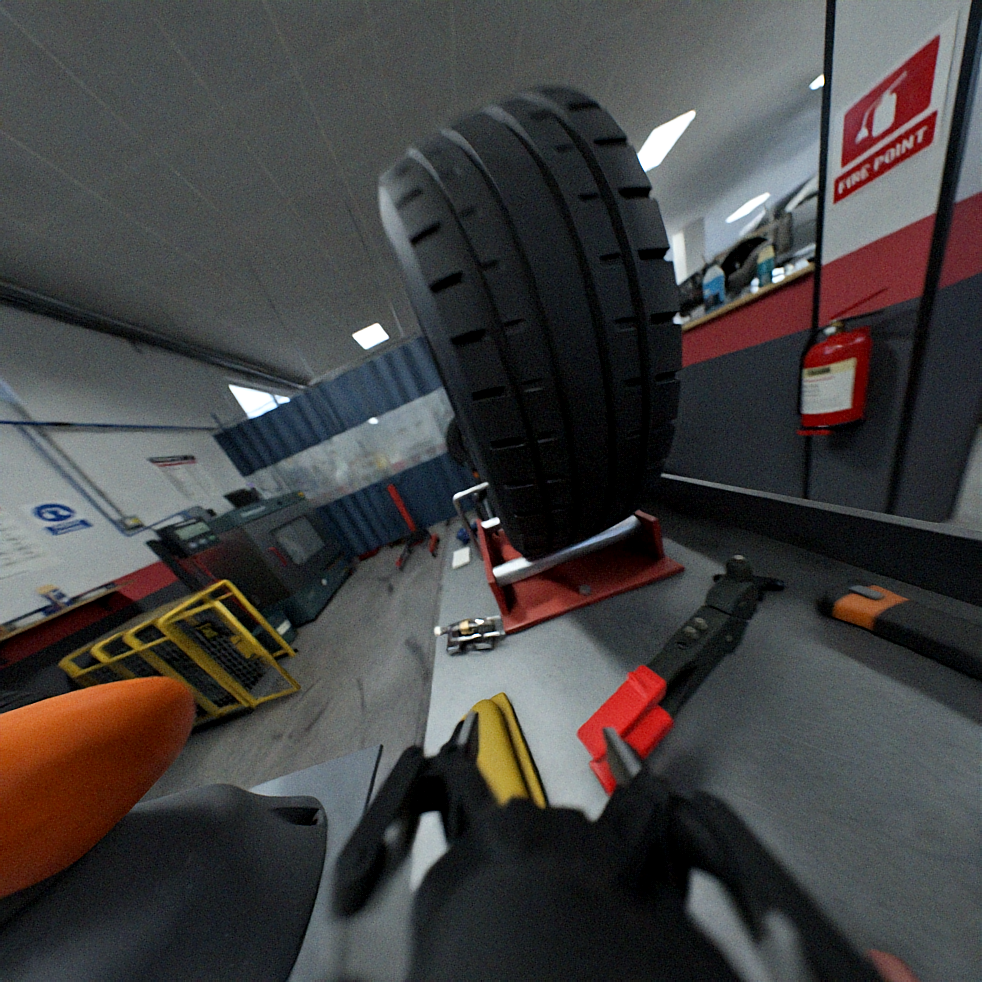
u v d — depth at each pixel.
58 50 1.149
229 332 3.186
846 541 0.287
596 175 0.149
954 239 0.694
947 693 0.185
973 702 0.178
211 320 2.902
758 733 0.204
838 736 0.187
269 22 1.305
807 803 0.167
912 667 0.203
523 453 0.186
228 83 1.430
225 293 2.656
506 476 0.197
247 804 0.318
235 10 1.237
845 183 0.793
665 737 0.223
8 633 1.272
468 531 0.534
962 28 0.579
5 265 1.750
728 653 0.254
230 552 2.132
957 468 0.930
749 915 0.069
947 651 0.190
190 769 1.360
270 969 0.255
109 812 0.209
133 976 0.206
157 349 2.702
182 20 1.205
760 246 3.986
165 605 1.676
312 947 0.273
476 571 0.612
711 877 0.077
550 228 0.145
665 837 0.077
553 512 0.228
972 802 0.147
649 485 0.239
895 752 0.172
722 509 0.425
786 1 2.217
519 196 0.146
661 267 0.151
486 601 0.493
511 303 0.152
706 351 1.453
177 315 2.665
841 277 0.873
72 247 1.807
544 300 0.150
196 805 0.289
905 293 0.773
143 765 0.226
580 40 1.892
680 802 0.090
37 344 1.865
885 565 0.265
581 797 0.210
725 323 1.310
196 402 2.892
